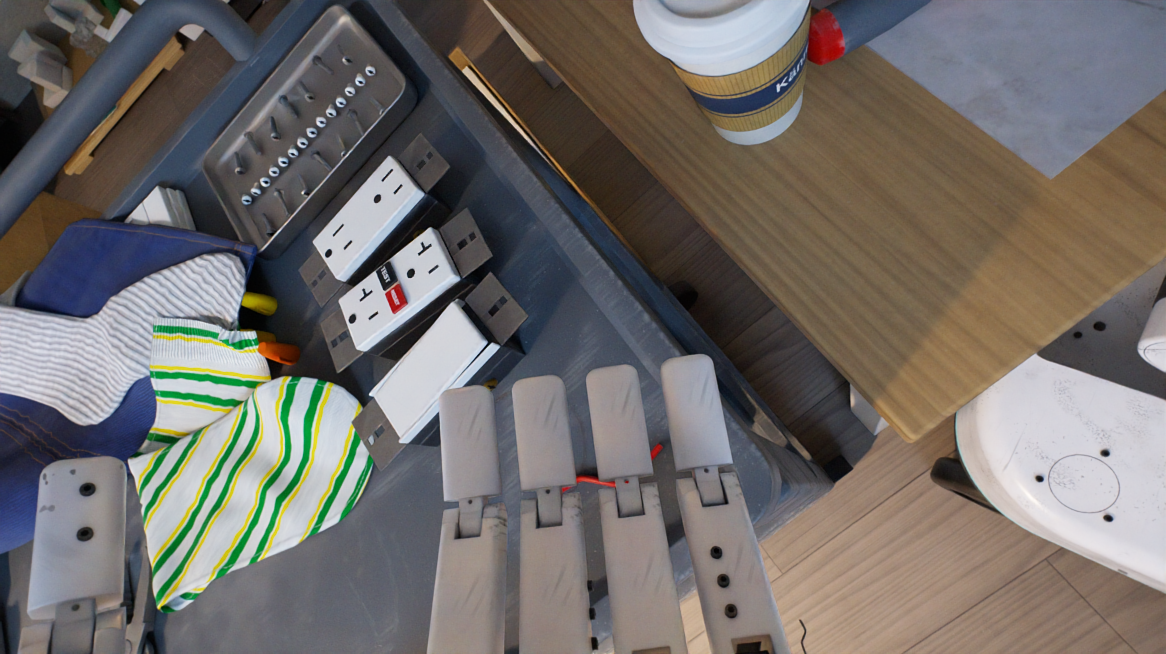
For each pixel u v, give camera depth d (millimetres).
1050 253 310
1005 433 610
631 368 160
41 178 450
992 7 345
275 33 415
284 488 345
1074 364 730
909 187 345
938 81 349
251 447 363
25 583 430
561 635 127
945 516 932
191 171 453
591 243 285
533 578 137
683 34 285
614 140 1318
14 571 438
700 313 1157
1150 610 817
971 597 898
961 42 348
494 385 302
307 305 376
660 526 143
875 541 962
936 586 917
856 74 371
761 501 226
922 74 353
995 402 620
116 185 2090
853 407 935
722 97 329
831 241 355
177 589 352
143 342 393
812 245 359
